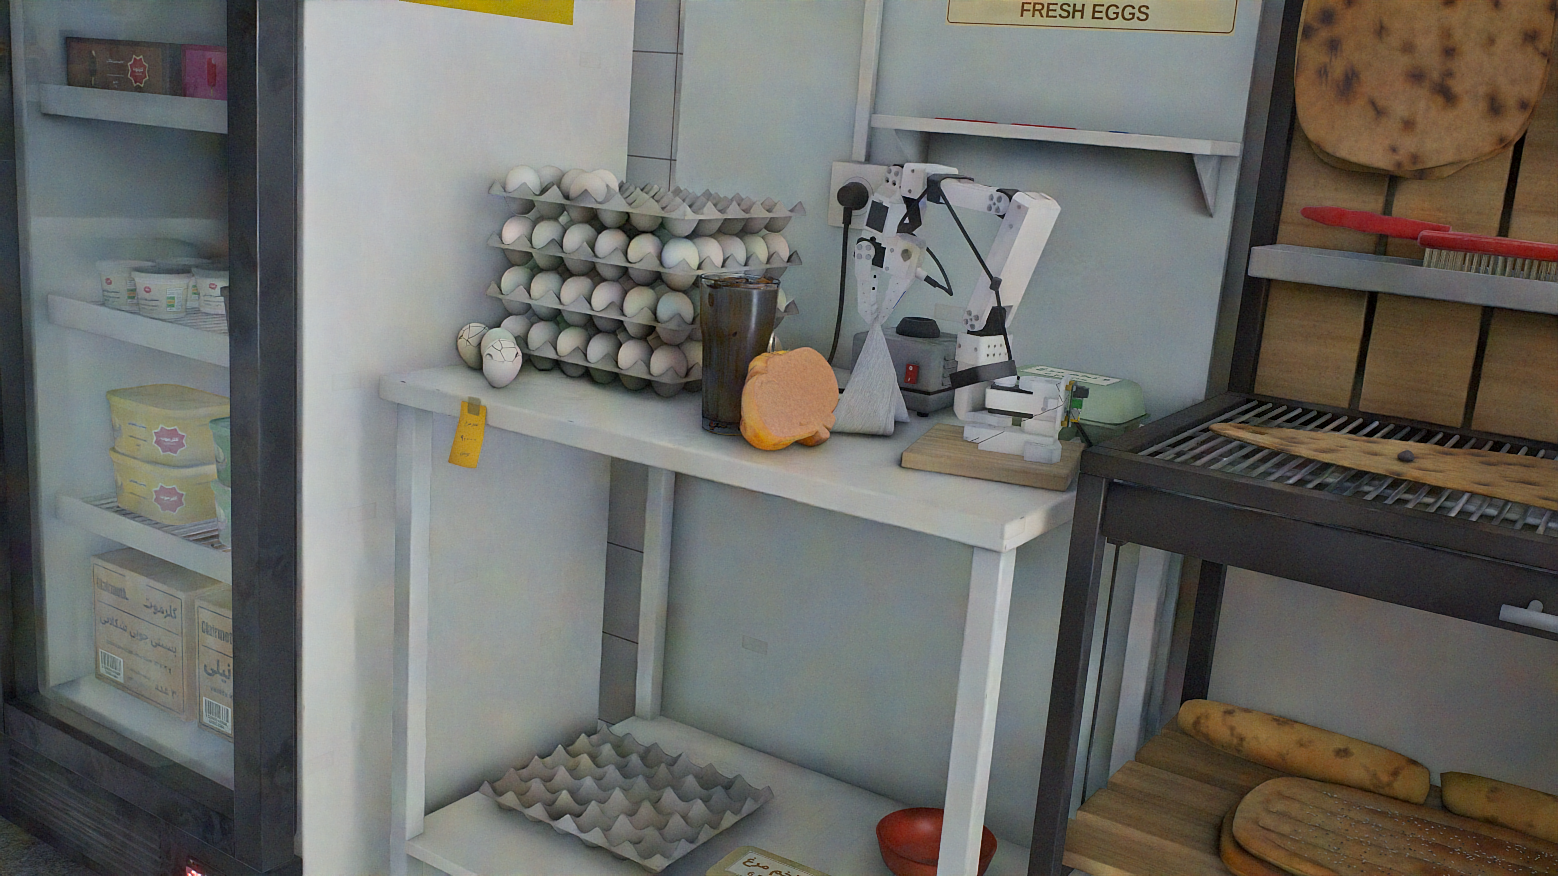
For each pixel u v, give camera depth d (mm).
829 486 1307
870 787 1985
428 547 1686
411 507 1654
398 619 1695
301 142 1562
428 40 1677
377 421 1721
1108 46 1649
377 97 1630
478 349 1678
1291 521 1155
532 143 1855
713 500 2063
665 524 2085
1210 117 1597
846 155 1860
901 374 1625
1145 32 1622
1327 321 1551
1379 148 1436
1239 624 1707
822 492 1313
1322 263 1432
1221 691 1731
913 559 1894
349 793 1796
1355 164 1470
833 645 1985
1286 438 1348
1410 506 1140
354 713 1778
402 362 1737
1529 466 1283
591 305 1653
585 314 1670
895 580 1914
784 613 2023
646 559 2100
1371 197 1508
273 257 1552
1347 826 1357
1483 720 1571
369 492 1731
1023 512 1253
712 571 2083
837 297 1899
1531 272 1369
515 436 1933
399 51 1644
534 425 1500
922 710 1920
